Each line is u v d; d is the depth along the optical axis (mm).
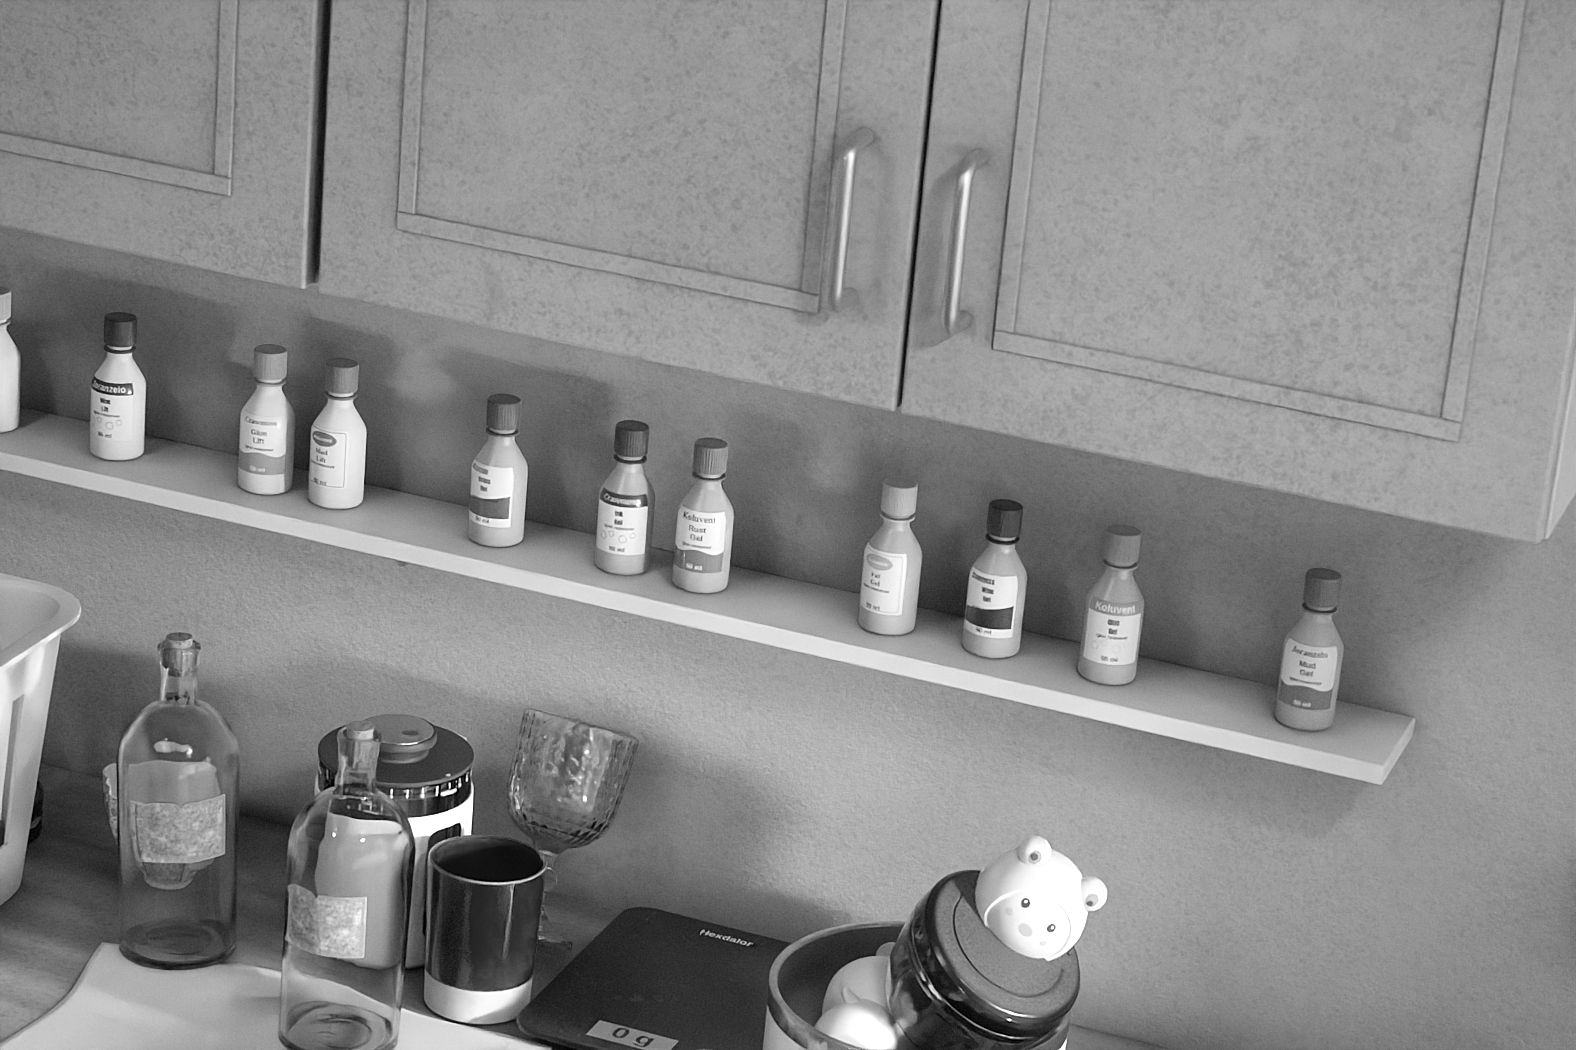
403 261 2555
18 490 3108
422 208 2539
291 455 2950
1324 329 2346
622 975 2881
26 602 2932
